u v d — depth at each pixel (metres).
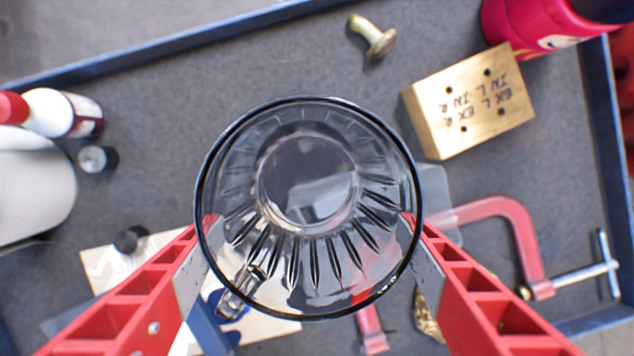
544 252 0.362
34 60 1.028
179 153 0.320
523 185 0.349
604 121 0.333
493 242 0.356
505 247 0.357
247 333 0.349
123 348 0.058
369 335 0.341
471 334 0.066
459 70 0.289
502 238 0.356
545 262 0.363
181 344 0.346
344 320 0.356
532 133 0.342
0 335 0.322
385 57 0.321
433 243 0.094
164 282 0.076
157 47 0.289
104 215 0.323
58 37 1.024
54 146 0.306
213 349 0.328
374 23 0.316
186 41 0.295
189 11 1.040
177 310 0.082
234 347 0.351
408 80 0.326
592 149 0.349
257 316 0.348
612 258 0.369
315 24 0.312
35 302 0.330
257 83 0.316
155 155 0.319
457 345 0.072
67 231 0.323
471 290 0.083
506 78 0.293
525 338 0.059
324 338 0.357
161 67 0.308
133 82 0.308
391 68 0.323
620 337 1.316
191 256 0.089
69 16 1.018
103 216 0.323
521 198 0.351
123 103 0.310
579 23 0.233
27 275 0.326
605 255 0.351
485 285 0.077
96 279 0.330
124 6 1.025
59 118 0.253
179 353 0.347
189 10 1.040
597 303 0.375
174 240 0.096
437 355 0.370
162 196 0.324
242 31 0.310
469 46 0.325
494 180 0.346
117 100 0.309
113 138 0.314
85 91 0.306
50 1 1.008
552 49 0.284
